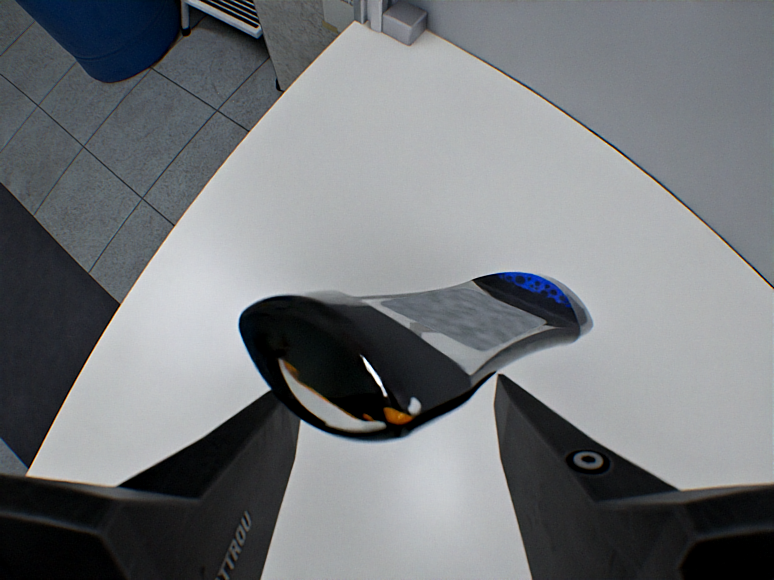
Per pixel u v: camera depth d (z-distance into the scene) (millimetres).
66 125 1170
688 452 342
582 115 372
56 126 1170
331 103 380
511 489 107
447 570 327
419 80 385
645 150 354
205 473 77
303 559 326
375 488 336
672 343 355
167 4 1102
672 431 344
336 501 334
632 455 341
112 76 1146
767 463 340
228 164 371
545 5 288
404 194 369
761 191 291
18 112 1178
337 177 370
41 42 1219
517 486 103
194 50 1207
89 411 339
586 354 353
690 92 268
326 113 378
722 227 359
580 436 89
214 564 73
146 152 1155
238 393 344
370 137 376
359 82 384
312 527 331
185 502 66
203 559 70
